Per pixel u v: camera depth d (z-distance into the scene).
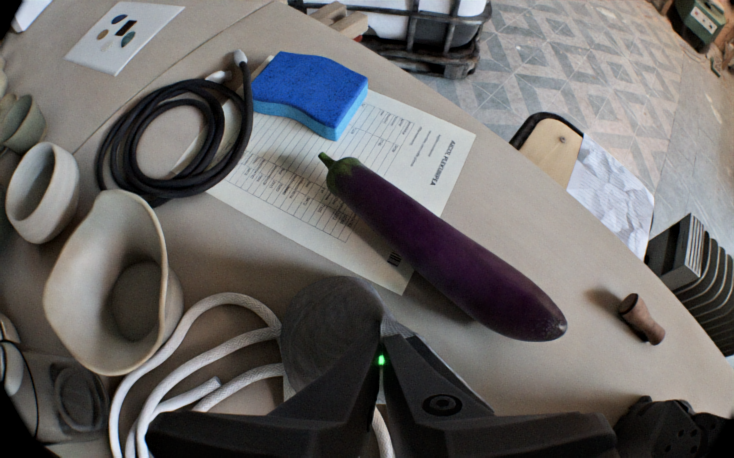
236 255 0.284
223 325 0.260
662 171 1.395
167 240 0.285
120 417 0.216
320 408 0.068
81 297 0.216
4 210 0.245
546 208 0.315
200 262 0.279
